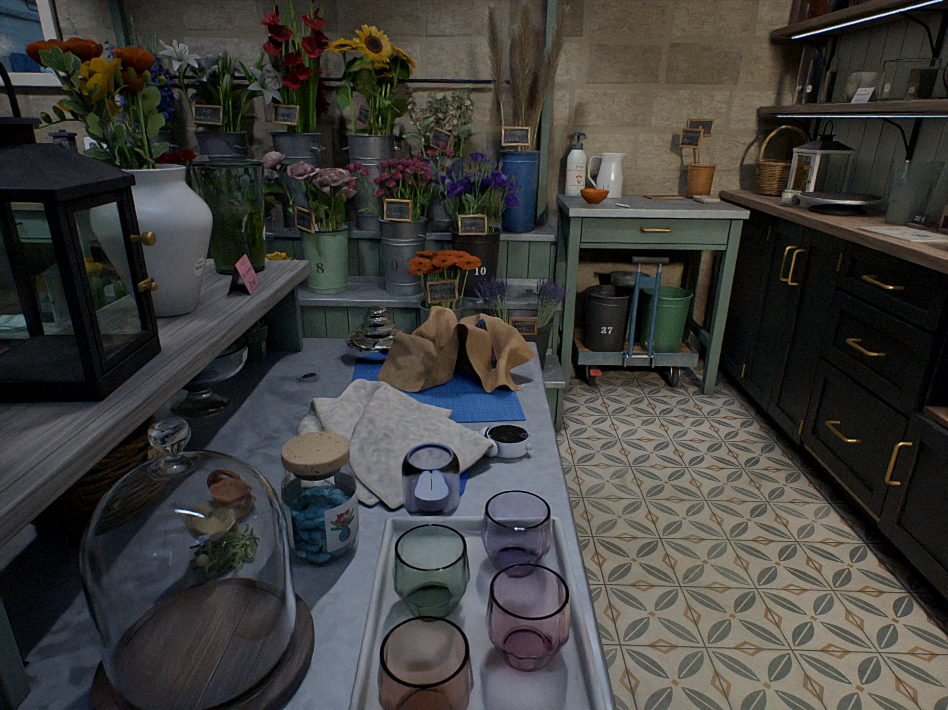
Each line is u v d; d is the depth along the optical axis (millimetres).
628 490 2052
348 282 2783
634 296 2623
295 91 2654
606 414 2576
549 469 782
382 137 2577
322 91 2666
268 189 2336
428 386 991
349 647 518
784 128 2609
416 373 1005
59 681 485
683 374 2990
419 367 1009
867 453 1810
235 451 814
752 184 2895
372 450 762
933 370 1571
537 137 2836
